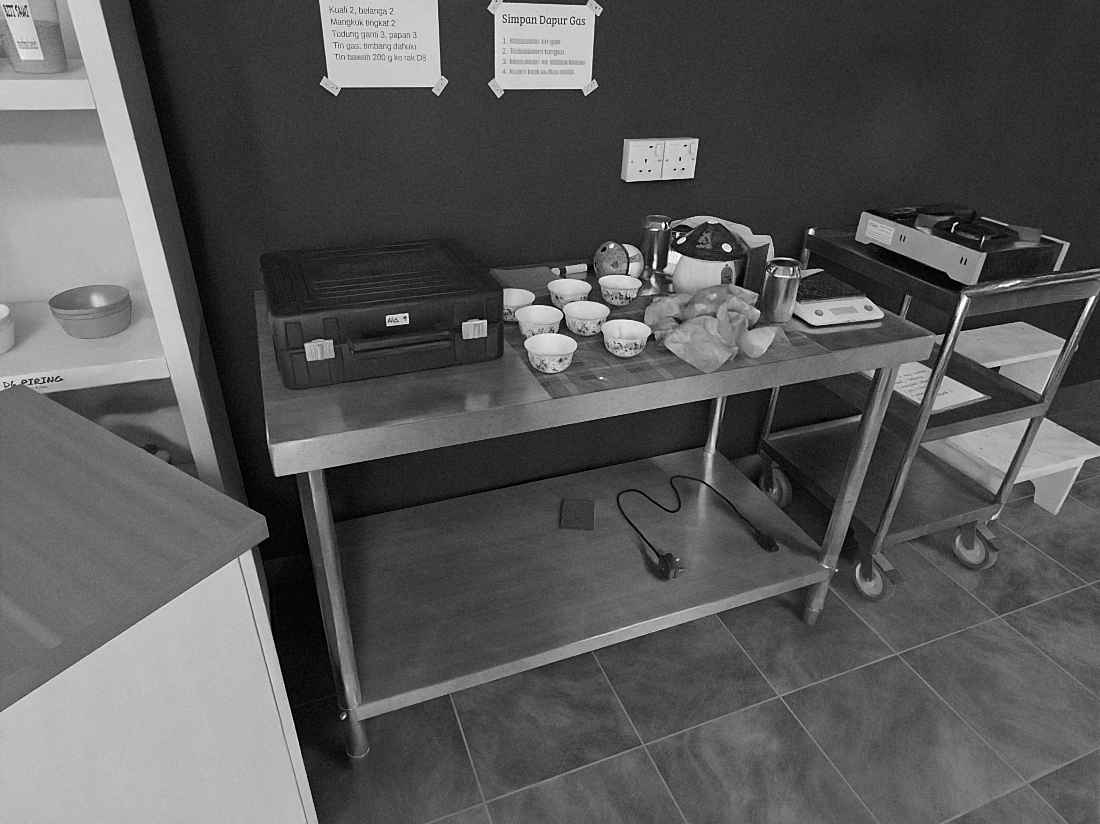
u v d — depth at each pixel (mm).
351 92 1307
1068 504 2222
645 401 1140
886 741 1478
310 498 1026
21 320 1198
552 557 1638
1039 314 2429
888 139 1821
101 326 1132
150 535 698
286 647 1635
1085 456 2012
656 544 1690
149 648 659
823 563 1645
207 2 1163
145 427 1458
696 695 1560
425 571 1584
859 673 1627
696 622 1745
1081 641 1734
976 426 1634
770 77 1610
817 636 1719
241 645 759
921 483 1956
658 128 1569
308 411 1010
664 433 2039
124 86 935
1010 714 1545
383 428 983
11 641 581
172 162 1255
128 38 1044
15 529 699
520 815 1318
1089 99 2018
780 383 1237
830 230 1818
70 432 852
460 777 1378
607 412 1121
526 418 1067
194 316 1249
